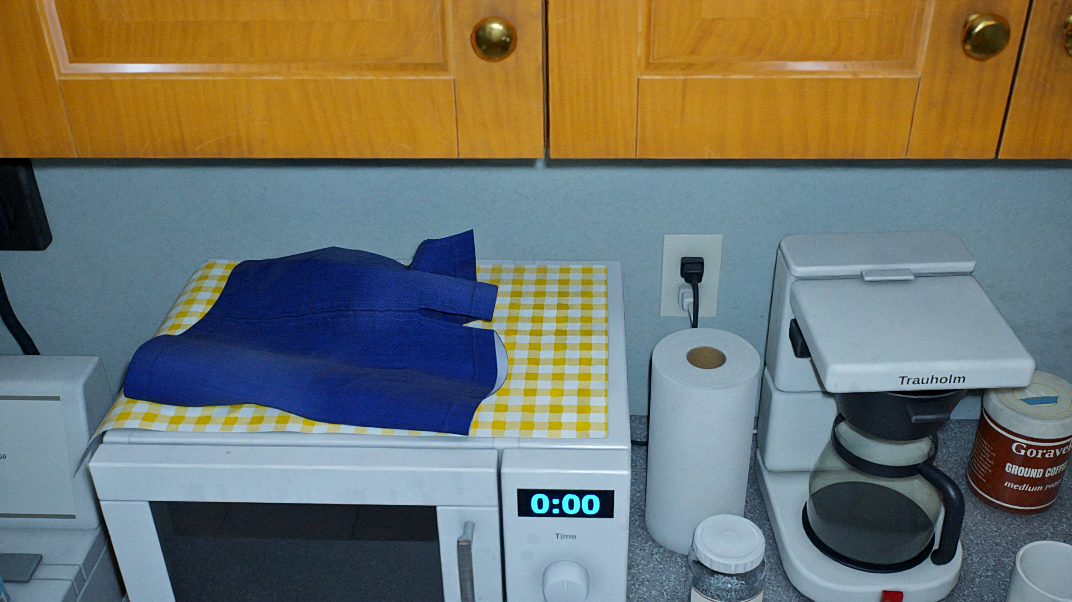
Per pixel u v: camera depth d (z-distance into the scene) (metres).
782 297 1.155
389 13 0.840
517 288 1.177
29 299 1.383
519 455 0.950
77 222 1.321
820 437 1.239
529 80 0.862
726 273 1.319
